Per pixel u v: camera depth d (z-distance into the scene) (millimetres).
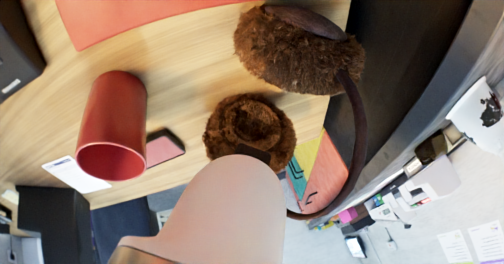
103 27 75
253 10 159
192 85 242
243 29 153
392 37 210
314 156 687
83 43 73
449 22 128
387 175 394
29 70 84
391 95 250
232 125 255
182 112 271
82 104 176
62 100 152
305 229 2387
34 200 184
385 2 195
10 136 108
